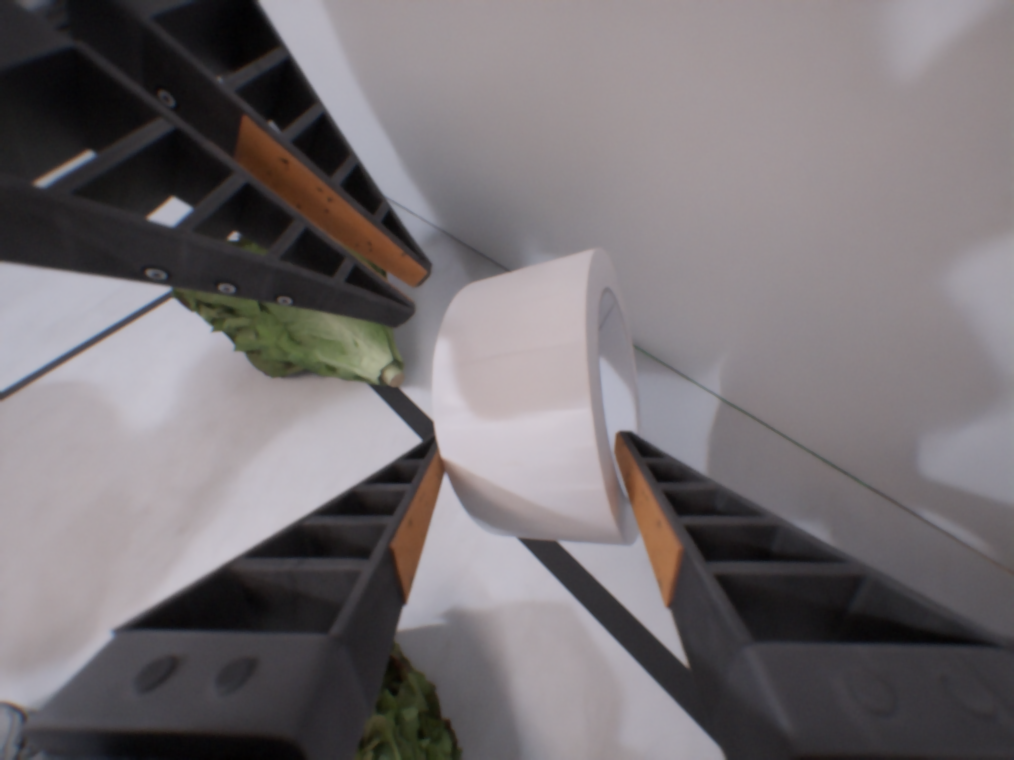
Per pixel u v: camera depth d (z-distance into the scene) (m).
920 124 0.133
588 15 0.187
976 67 0.118
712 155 0.189
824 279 0.190
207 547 0.293
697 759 0.199
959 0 0.112
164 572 0.287
